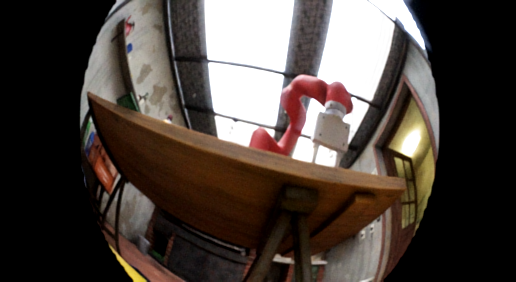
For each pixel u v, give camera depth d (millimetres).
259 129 626
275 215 289
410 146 2299
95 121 451
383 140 1861
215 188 343
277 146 653
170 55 2033
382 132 1787
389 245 930
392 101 1565
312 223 364
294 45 1762
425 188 1749
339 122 463
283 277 2057
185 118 2935
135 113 300
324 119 468
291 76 1974
